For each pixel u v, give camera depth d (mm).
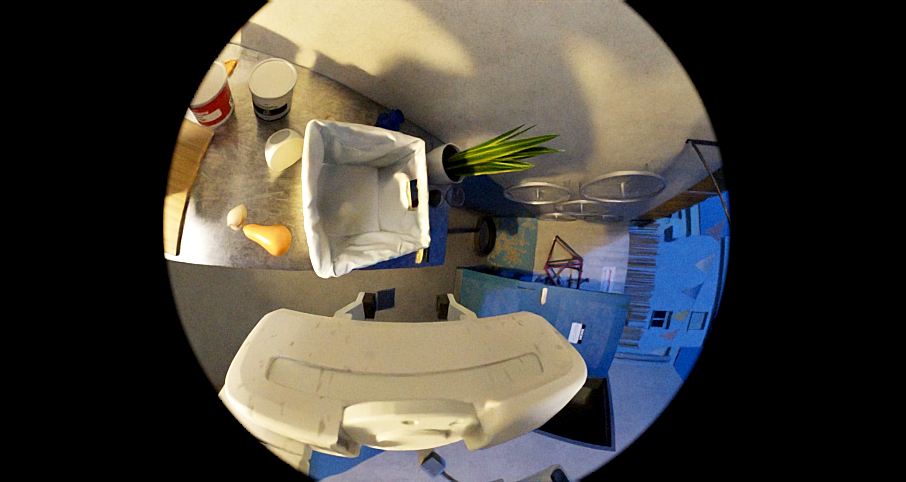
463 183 1345
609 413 500
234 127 177
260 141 238
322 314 1015
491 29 220
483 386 60
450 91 434
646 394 455
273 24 111
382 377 59
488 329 97
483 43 259
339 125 232
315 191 224
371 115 466
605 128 410
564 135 533
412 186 620
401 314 1607
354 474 247
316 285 1002
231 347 429
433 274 1961
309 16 138
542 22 172
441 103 492
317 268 220
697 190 433
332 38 217
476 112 520
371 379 57
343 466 270
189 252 113
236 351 450
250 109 197
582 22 136
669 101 165
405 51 293
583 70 247
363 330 83
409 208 434
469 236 2525
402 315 1616
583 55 208
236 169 203
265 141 248
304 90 292
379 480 254
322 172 361
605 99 299
